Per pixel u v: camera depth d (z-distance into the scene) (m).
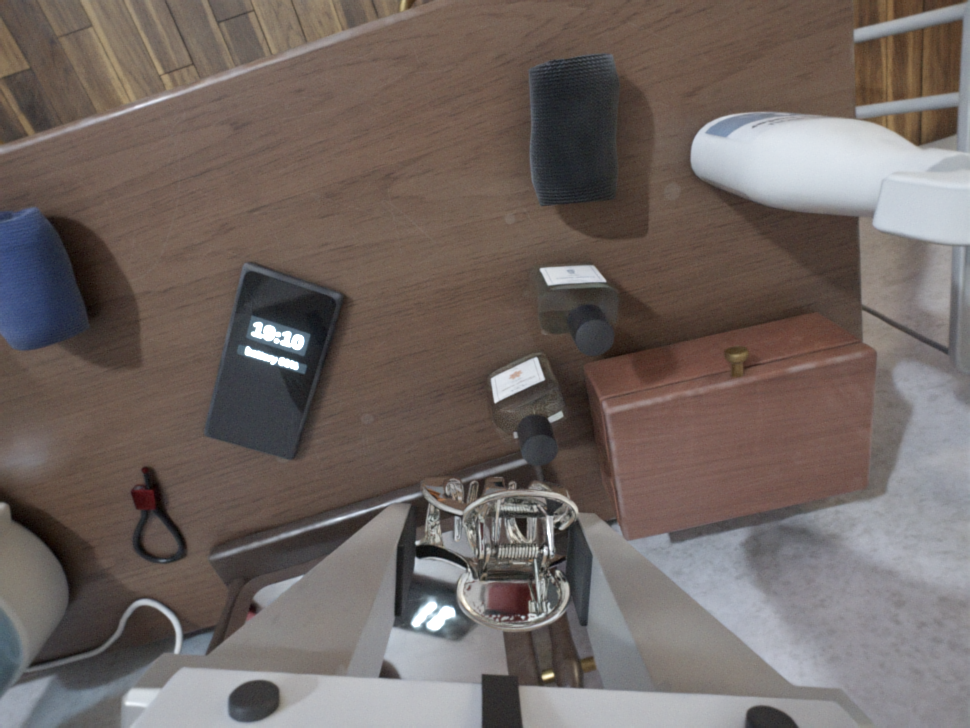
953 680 0.386
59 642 0.579
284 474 0.516
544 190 0.396
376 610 0.133
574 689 0.082
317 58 0.389
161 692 0.077
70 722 0.567
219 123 0.401
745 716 0.078
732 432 0.431
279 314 0.447
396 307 0.462
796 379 0.416
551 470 0.531
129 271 0.438
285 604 0.125
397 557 0.164
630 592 0.140
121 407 0.482
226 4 1.115
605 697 0.080
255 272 0.434
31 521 0.521
